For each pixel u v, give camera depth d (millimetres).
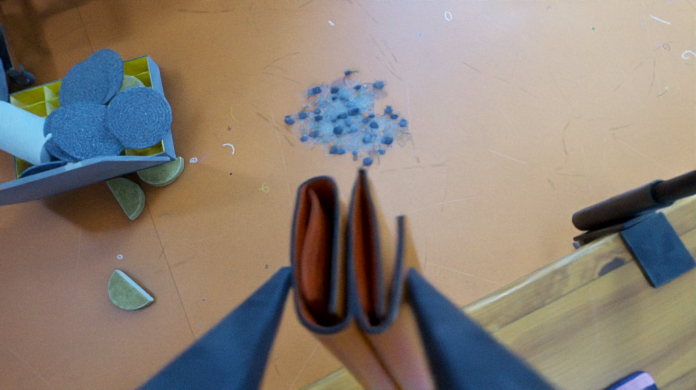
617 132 1258
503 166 1220
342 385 351
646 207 364
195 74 1275
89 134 1055
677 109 1284
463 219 1175
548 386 77
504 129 1252
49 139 1002
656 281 376
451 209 1182
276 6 1347
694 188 317
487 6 1367
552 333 366
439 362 92
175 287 1106
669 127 1267
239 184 1186
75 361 1052
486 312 370
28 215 1148
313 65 1293
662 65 1324
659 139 1256
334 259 149
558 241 1165
